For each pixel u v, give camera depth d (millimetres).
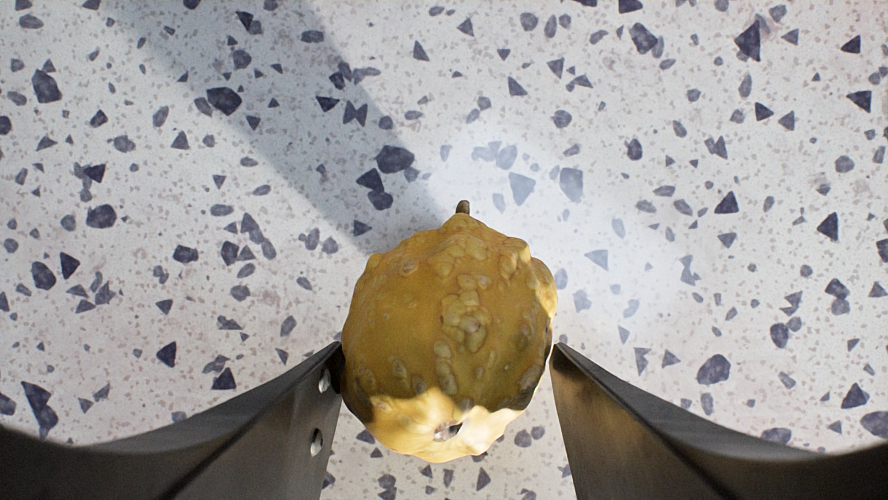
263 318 187
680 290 184
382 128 184
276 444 95
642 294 184
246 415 87
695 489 68
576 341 185
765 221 182
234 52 184
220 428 80
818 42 180
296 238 185
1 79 185
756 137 181
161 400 188
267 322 187
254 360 187
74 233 187
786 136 181
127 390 188
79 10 184
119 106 185
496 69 182
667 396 185
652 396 97
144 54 184
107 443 69
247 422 84
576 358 126
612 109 182
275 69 184
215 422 83
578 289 184
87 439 189
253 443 84
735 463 60
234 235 186
